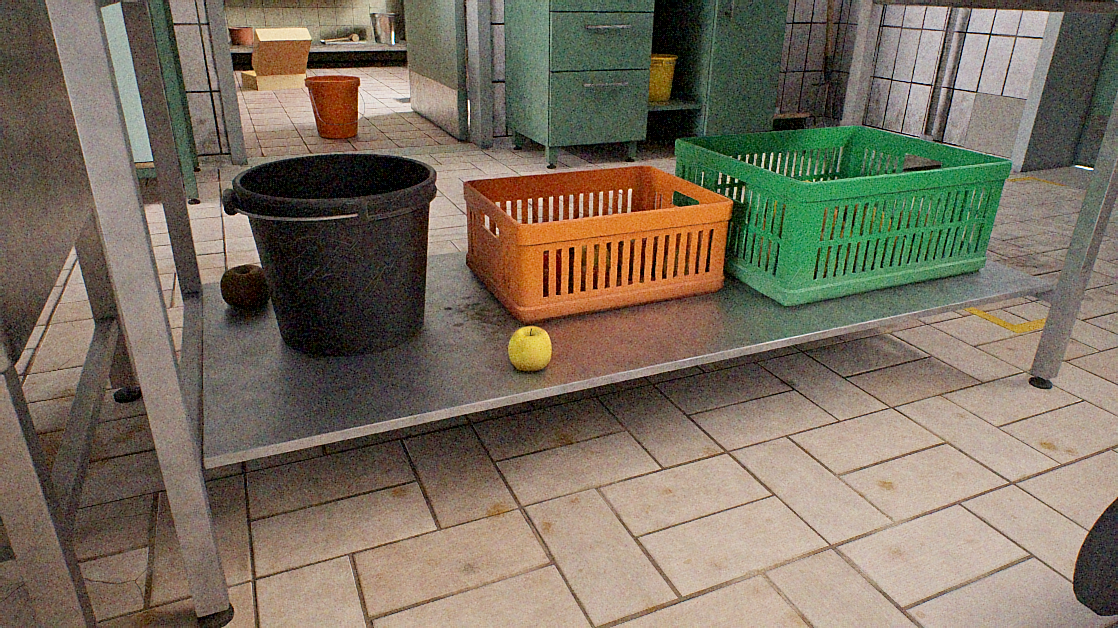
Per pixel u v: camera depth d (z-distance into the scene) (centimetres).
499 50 334.4
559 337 115.0
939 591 96.9
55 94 103.4
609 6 290.7
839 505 112.5
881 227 129.5
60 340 157.9
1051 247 228.8
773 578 98.3
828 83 392.9
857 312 126.1
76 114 63.8
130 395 136.1
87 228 122.6
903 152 158.5
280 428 90.3
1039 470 121.7
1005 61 323.1
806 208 120.2
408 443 125.3
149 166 245.7
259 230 101.1
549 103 297.3
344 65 670.3
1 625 88.8
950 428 132.9
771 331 118.5
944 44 336.2
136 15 113.7
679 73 342.6
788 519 109.3
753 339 115.7
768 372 150.9
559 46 288.5
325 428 90.5
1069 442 129.5
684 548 103.2
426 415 94.3
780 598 95.1
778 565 100.8
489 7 324.2
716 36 315.3
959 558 102.5
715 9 311.9
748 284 136.1
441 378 102.4
